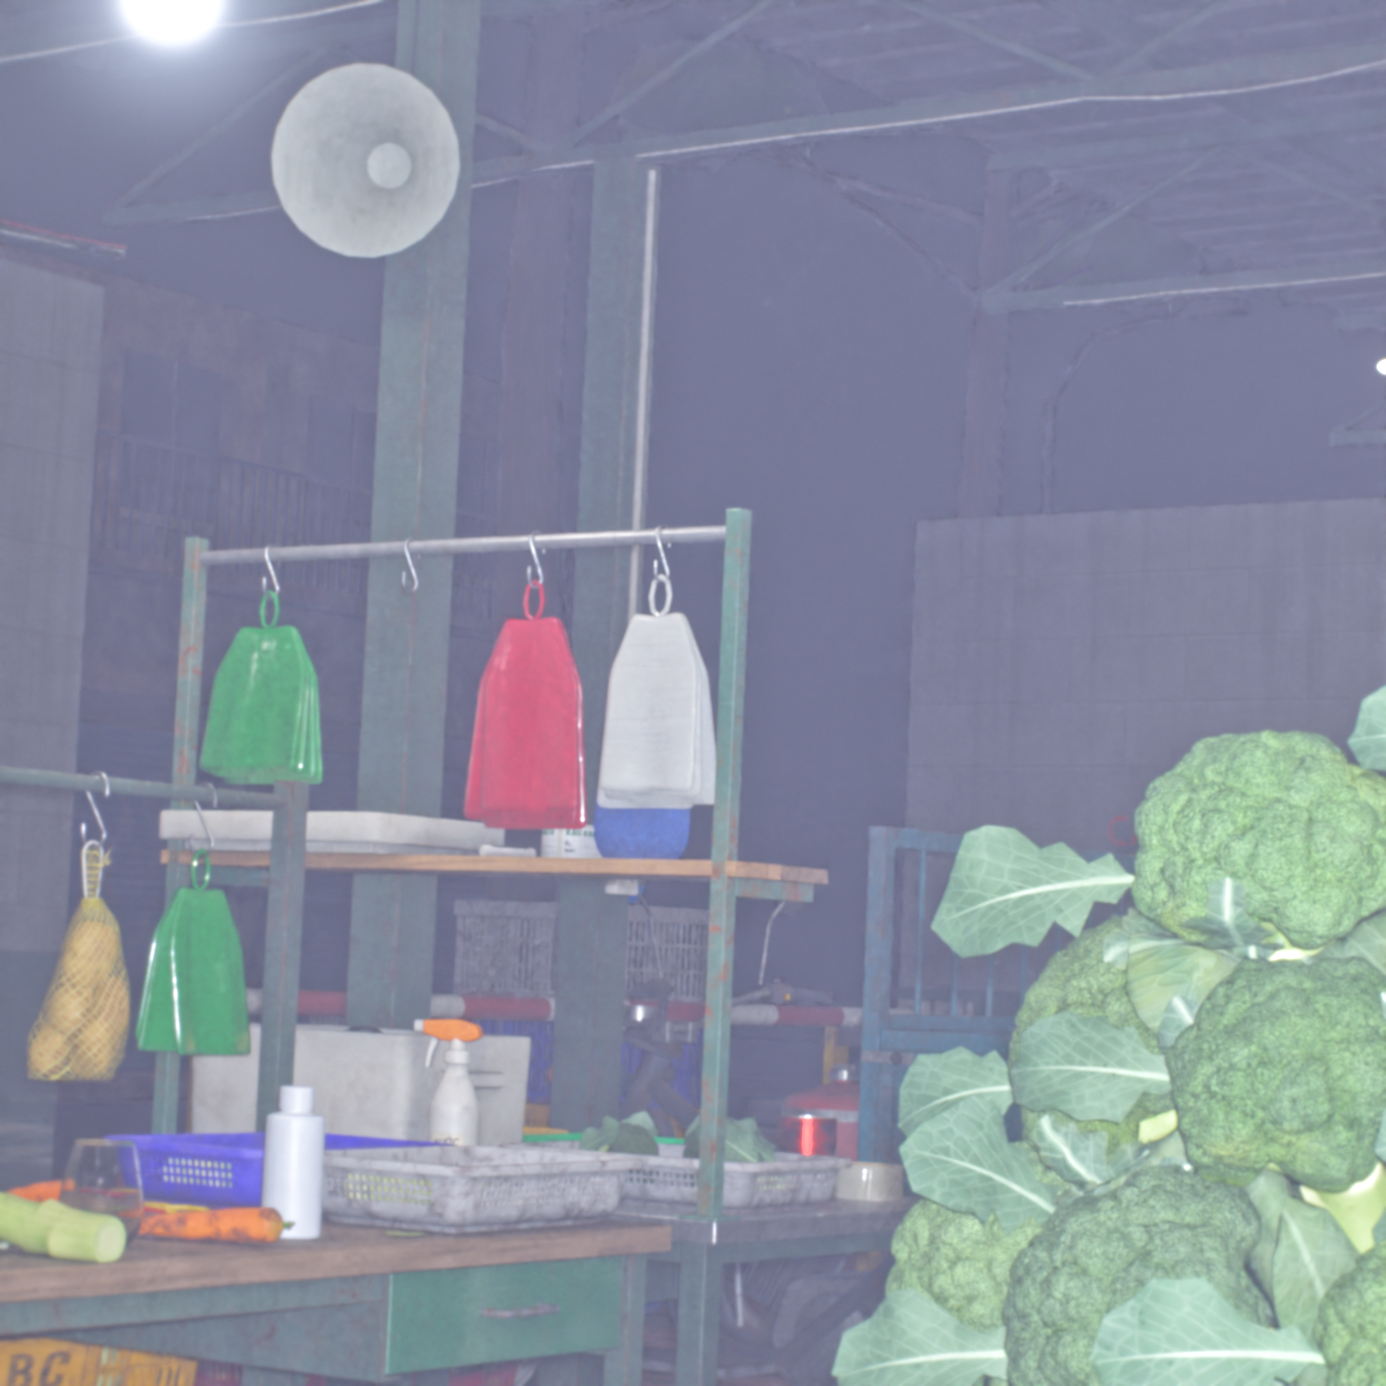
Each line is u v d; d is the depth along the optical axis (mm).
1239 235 9070
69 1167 3455
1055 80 7651
